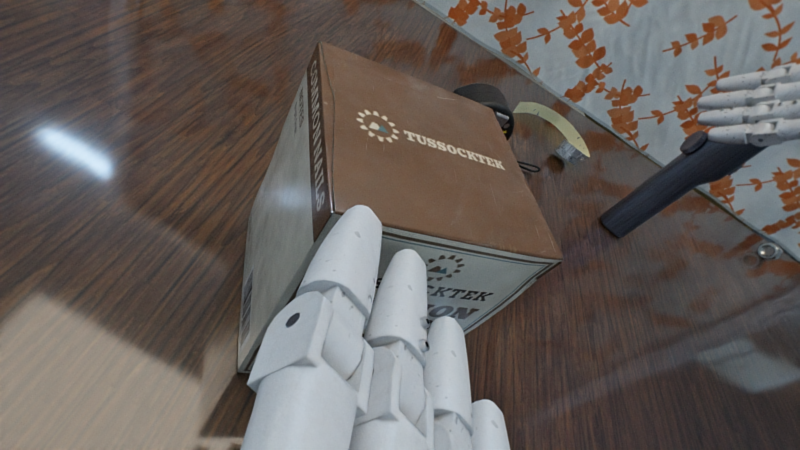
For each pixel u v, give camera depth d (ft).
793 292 1.889
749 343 1.360
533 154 1.467
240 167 0.801
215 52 0.982
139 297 0.573
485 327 0.845
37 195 0.592
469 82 1.596
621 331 1.060
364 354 0.223
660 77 1.867
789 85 0.947
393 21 1.616
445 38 1.771
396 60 1.414
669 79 1.862
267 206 0.579
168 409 0.510
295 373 0.181
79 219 0.599
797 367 1.423
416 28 1.684
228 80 0.942
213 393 0.544
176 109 0.816
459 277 0.442
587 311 1.044
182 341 0.565
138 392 0.506
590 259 1.207
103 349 0.516
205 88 0.891
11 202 0.570
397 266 0.338
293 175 0.473
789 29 1.626
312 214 0.379
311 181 0.402
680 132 1.983
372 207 0.359
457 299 0.485
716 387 1.108
